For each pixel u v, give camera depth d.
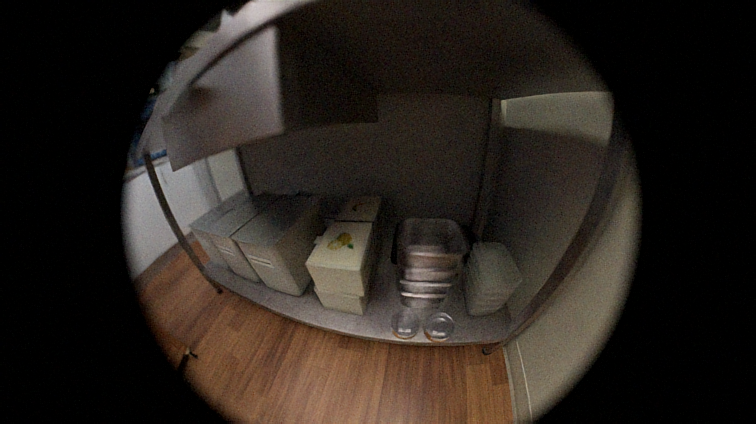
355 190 0.887
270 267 0.462
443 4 0.082
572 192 0.270
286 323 0.607
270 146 0.827
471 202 0.810
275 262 0.438
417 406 0.327
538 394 0.184
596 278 0.171
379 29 0.140
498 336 0.361
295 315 0.470
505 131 0.595
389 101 0.642
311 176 0.886
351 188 0.885
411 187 0.829
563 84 0.168
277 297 0.526
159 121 0.147
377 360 0.490
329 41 0.158
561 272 0.219
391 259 0.665
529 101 0.388
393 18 0.115
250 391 0.305
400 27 0.135
